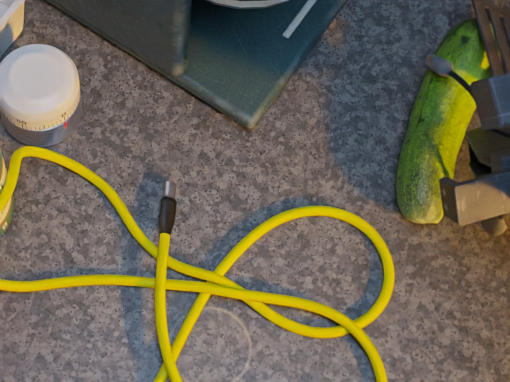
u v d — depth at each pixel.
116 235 0.946
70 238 0.945
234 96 0.967
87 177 0.958
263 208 0.956
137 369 0.905
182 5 0.872
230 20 0.994
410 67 1.005
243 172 0.968
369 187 0.963
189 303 0.925
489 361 0.909
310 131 0.982
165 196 0.949
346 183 0.964
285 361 0.908
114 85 0.997
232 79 0.973
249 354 0.910
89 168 0.968
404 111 0.989
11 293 0.928
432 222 0.933
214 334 0.916
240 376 0.904
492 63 0.939
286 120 0.986
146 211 0.954
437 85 0.954
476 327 0.919
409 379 0.904
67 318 0.920
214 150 0.975
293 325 0.911
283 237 0.946
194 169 0.968
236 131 0.981
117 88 0.996
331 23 1.021
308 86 0.998
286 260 0.939
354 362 0.908
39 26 1.018
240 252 0.935
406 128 0.983
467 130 0.983
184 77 0.974
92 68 1.003
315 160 0.972
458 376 0.905
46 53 0.939
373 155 0.974
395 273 0.936
